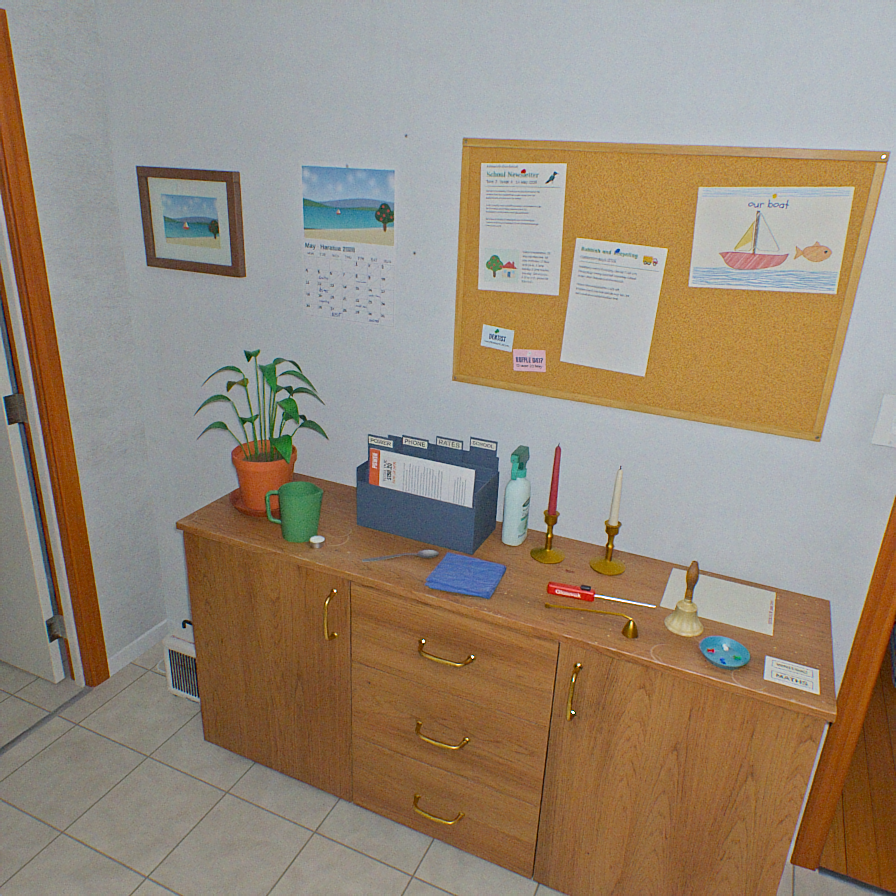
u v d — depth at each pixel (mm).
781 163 1491
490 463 1931
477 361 1913
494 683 1689
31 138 1973
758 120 1494
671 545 1865
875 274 1495
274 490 1872
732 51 1475
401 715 1847
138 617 2674
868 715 2567
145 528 2623
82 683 2524
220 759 2255
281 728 2058
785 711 1413
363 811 2098
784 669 1472
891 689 2704
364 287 1994
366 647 1822
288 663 1960
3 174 1926
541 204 1716
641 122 1585
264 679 2022
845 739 1824
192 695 2457
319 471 2268
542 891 1891
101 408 2349
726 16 1461
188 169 2076
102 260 2249
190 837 1994
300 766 2077
